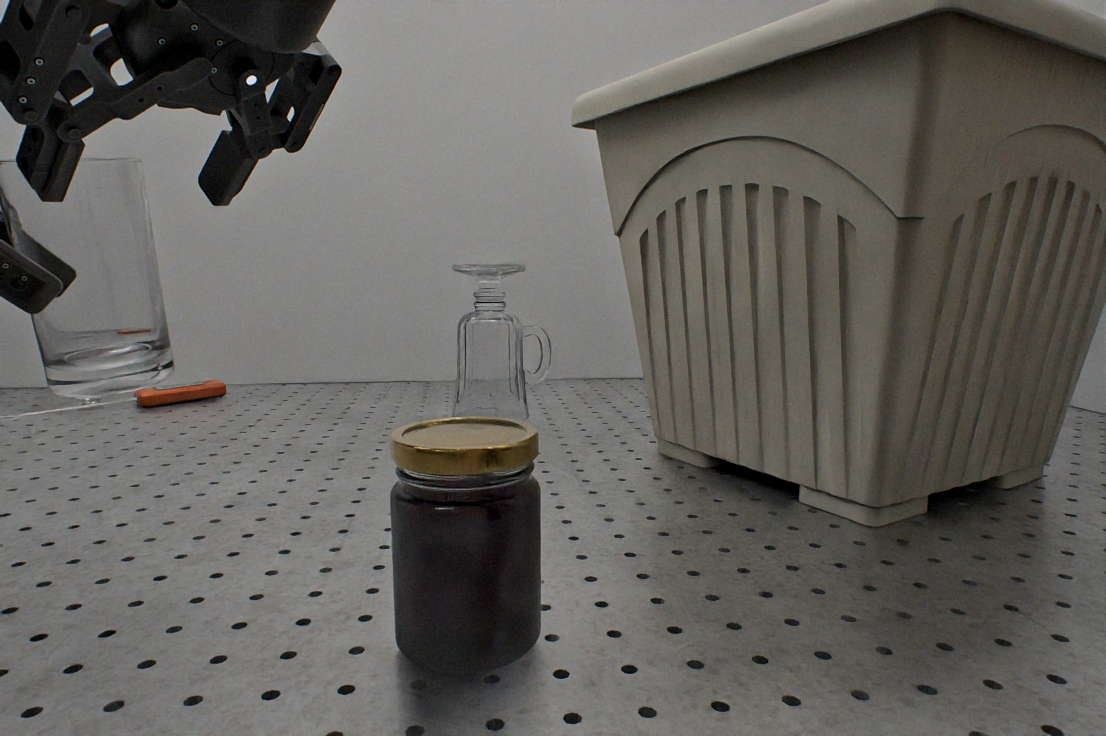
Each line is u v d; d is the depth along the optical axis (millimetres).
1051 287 427
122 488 465
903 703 238
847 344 389
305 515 416
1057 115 377
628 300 925
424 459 242
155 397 730
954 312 385
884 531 395
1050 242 412
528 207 891
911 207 339
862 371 382
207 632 283
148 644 274
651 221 506
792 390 430
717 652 270
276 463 526
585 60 874
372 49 840
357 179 859
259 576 334
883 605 308
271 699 245
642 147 494
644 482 483
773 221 412
